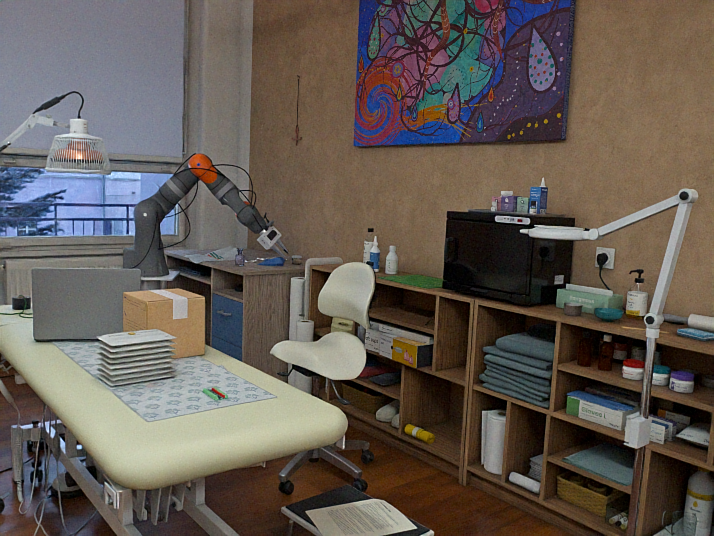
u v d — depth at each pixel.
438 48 3.190
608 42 2.534
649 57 2.409
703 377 2.181
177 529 2.320
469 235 2.724
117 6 4.215
